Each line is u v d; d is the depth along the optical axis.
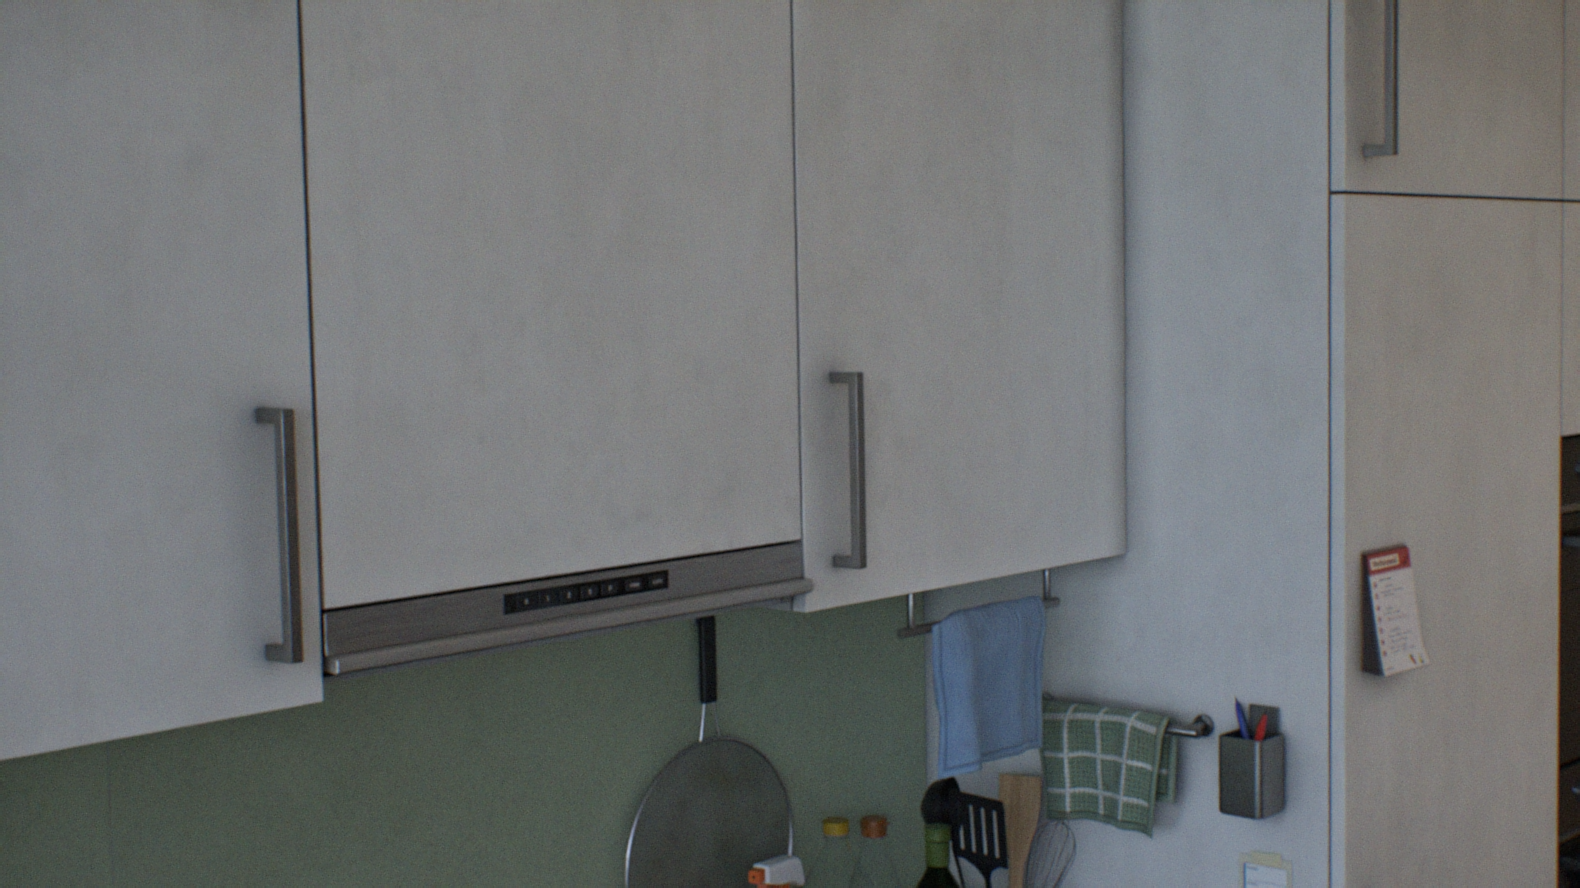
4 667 1.607
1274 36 2.508
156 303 1.689
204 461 1.726
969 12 2.425
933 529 2.412
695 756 2.616
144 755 2.065
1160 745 2.609
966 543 2.457
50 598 1.632
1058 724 2.707
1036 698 2.601
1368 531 2.535
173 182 1.696
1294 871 2.568
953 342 2.426
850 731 2.827
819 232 2.254
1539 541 2.888
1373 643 2.521
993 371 2.482
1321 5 2.465
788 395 2.231
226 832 2.135
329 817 2.225
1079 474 2.616
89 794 2.024
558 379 1.999
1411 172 2.580
